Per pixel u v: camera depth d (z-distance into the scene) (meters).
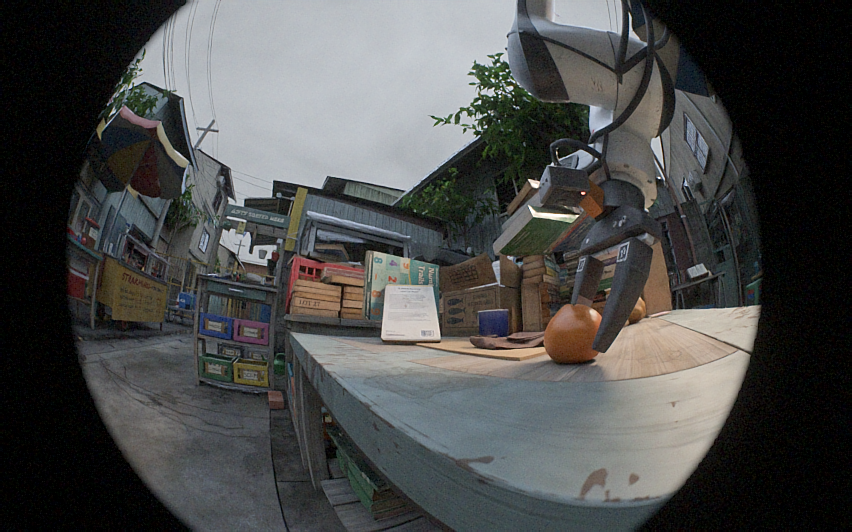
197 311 0.974
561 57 0.095
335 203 3.293
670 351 0.069
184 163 1.313
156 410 0.301
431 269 0.712
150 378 0.491
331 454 0.643
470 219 5.424
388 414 0.078
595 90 0.101
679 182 3.382
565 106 2.006
